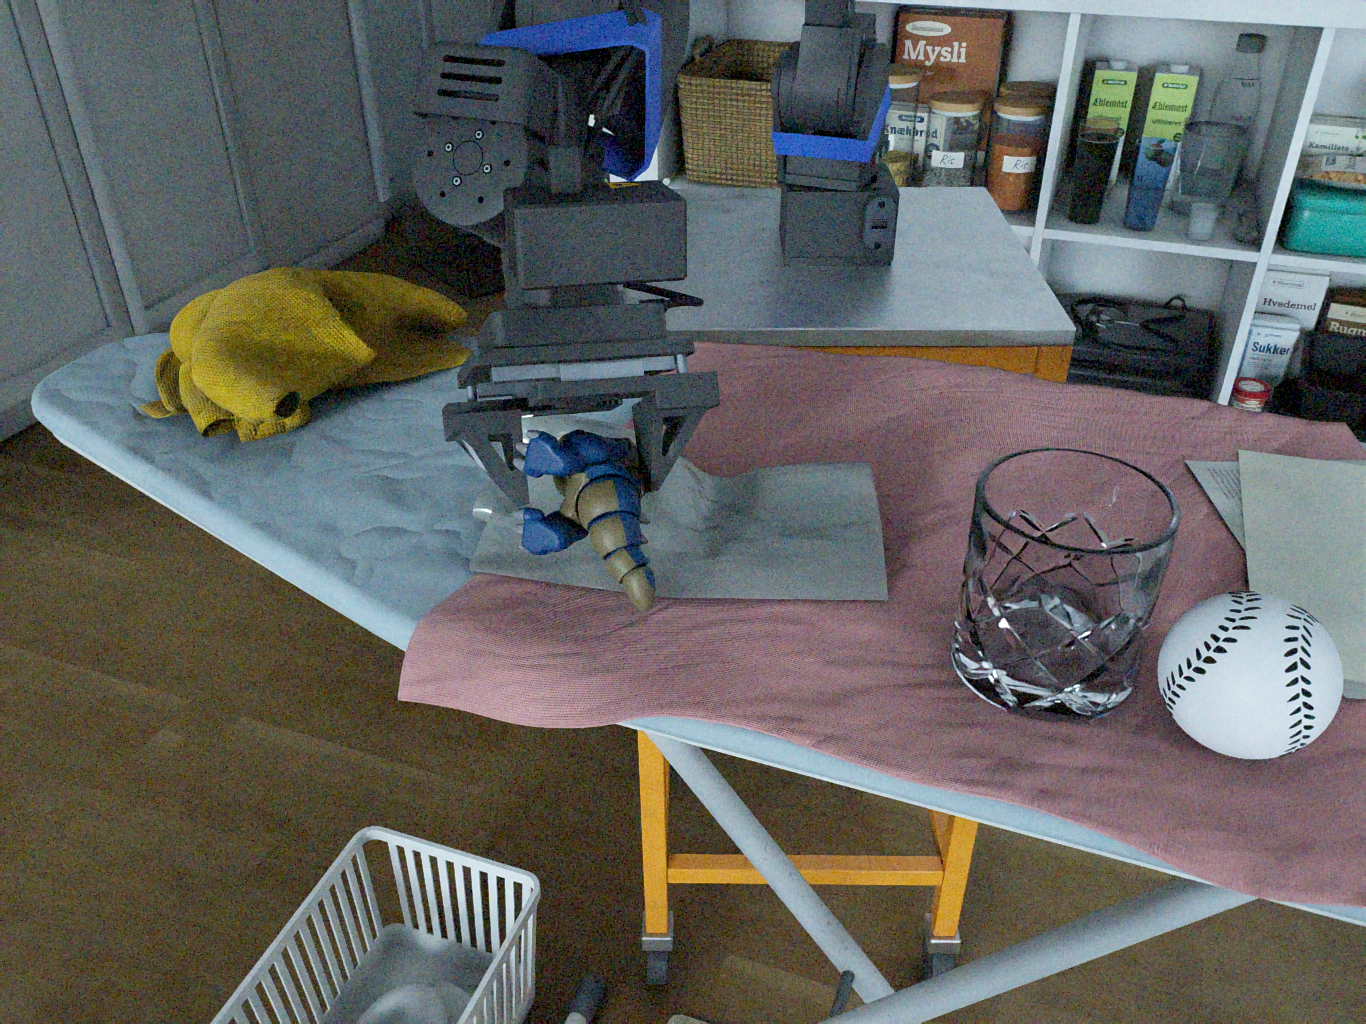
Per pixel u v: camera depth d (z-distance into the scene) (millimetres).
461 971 1400
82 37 2424
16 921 1471
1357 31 1960
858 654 547
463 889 1331
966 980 769
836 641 555
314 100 3156
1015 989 1376
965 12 2127
